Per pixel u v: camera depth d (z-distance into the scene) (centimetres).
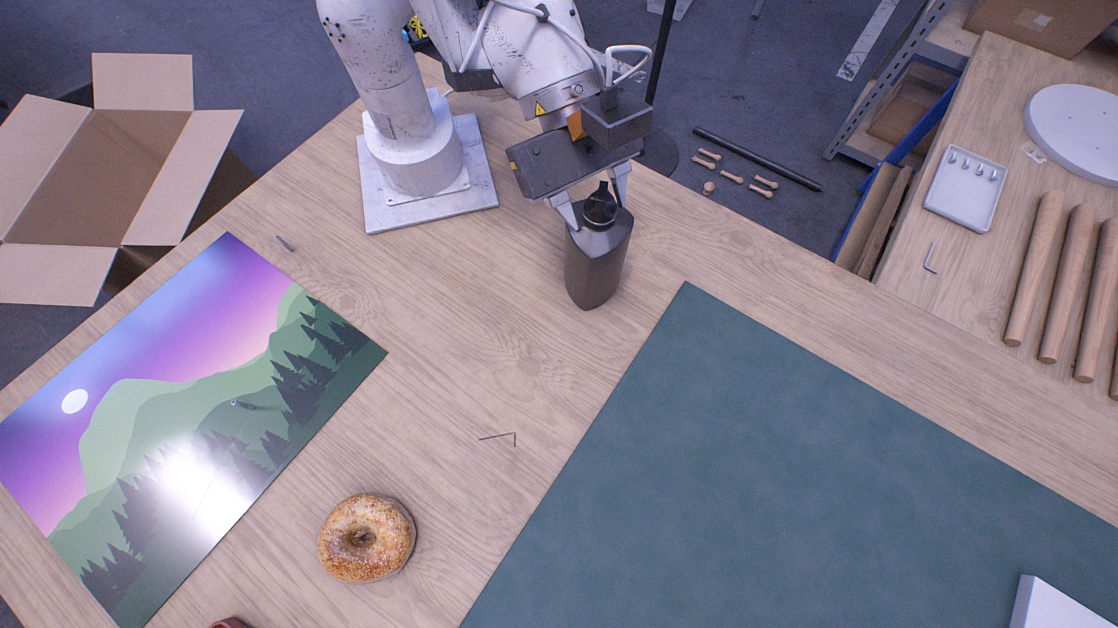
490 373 55.2
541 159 41.1
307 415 52.7
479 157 68.9
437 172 62.0
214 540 47.1
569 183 43.0
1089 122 102.7
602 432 51.8
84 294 115.2
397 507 46.6
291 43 211.0
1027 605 43.3
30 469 50.1
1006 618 44.0
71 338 57.1
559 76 37.5
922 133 142.9
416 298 59.6
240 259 61.8
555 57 36.9
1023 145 101.9
